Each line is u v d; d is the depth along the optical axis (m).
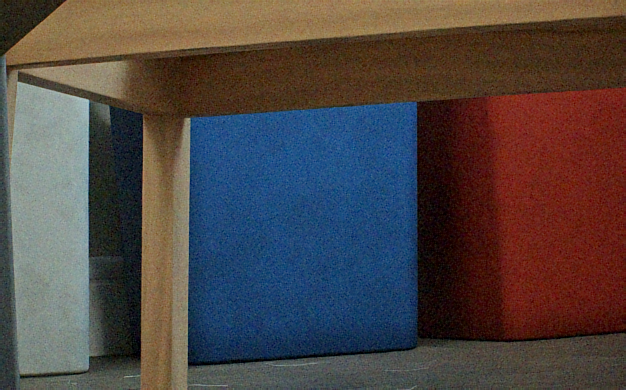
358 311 2.010
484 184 2.123
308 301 1.987
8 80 1.029
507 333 2.098
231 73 1.397
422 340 2.267
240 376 1.712
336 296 2.000
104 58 1.001
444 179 2.228
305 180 1.989
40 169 1.870
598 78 1.337
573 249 2.118
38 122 1.870
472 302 2.177
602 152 2.138
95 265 2.301
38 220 1.868
